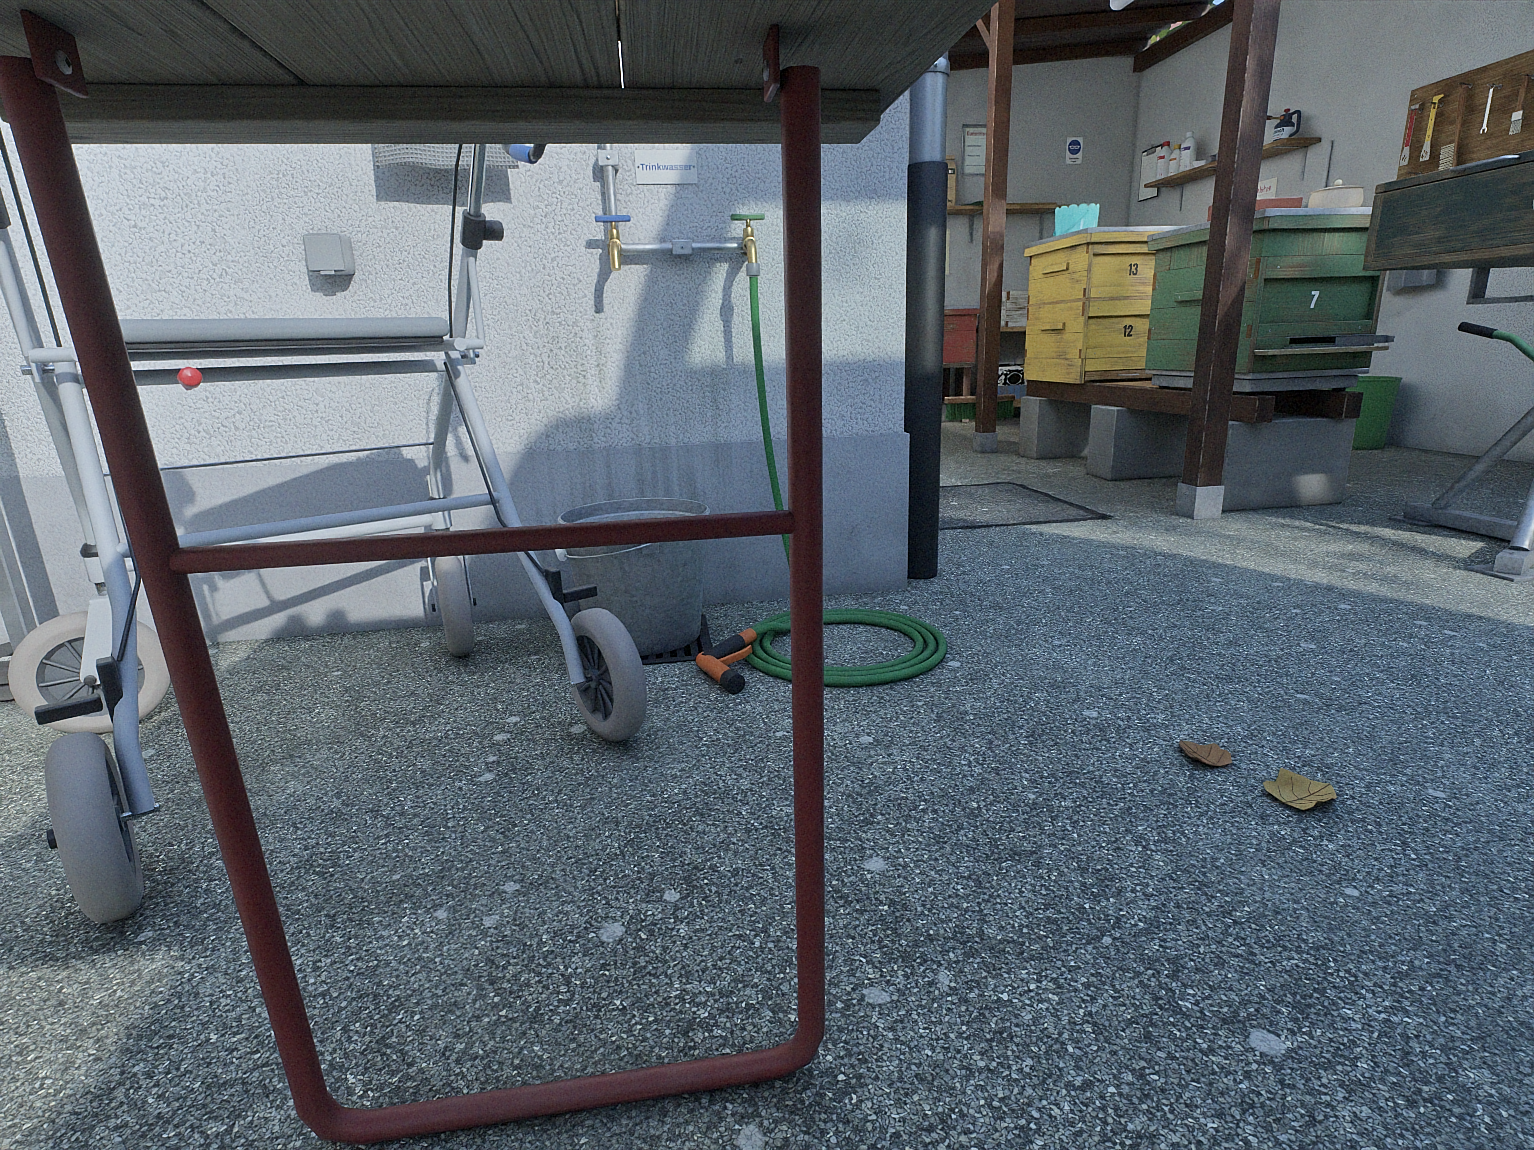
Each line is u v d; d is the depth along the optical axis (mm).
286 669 1534
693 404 1720
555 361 1656
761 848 939
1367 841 914
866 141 1630
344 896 880
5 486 1560
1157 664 1419
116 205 1472
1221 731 1175
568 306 1631
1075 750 1136
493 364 1640
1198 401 2437
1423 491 2789
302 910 860
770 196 1631
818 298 458
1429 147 3535
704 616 1741
